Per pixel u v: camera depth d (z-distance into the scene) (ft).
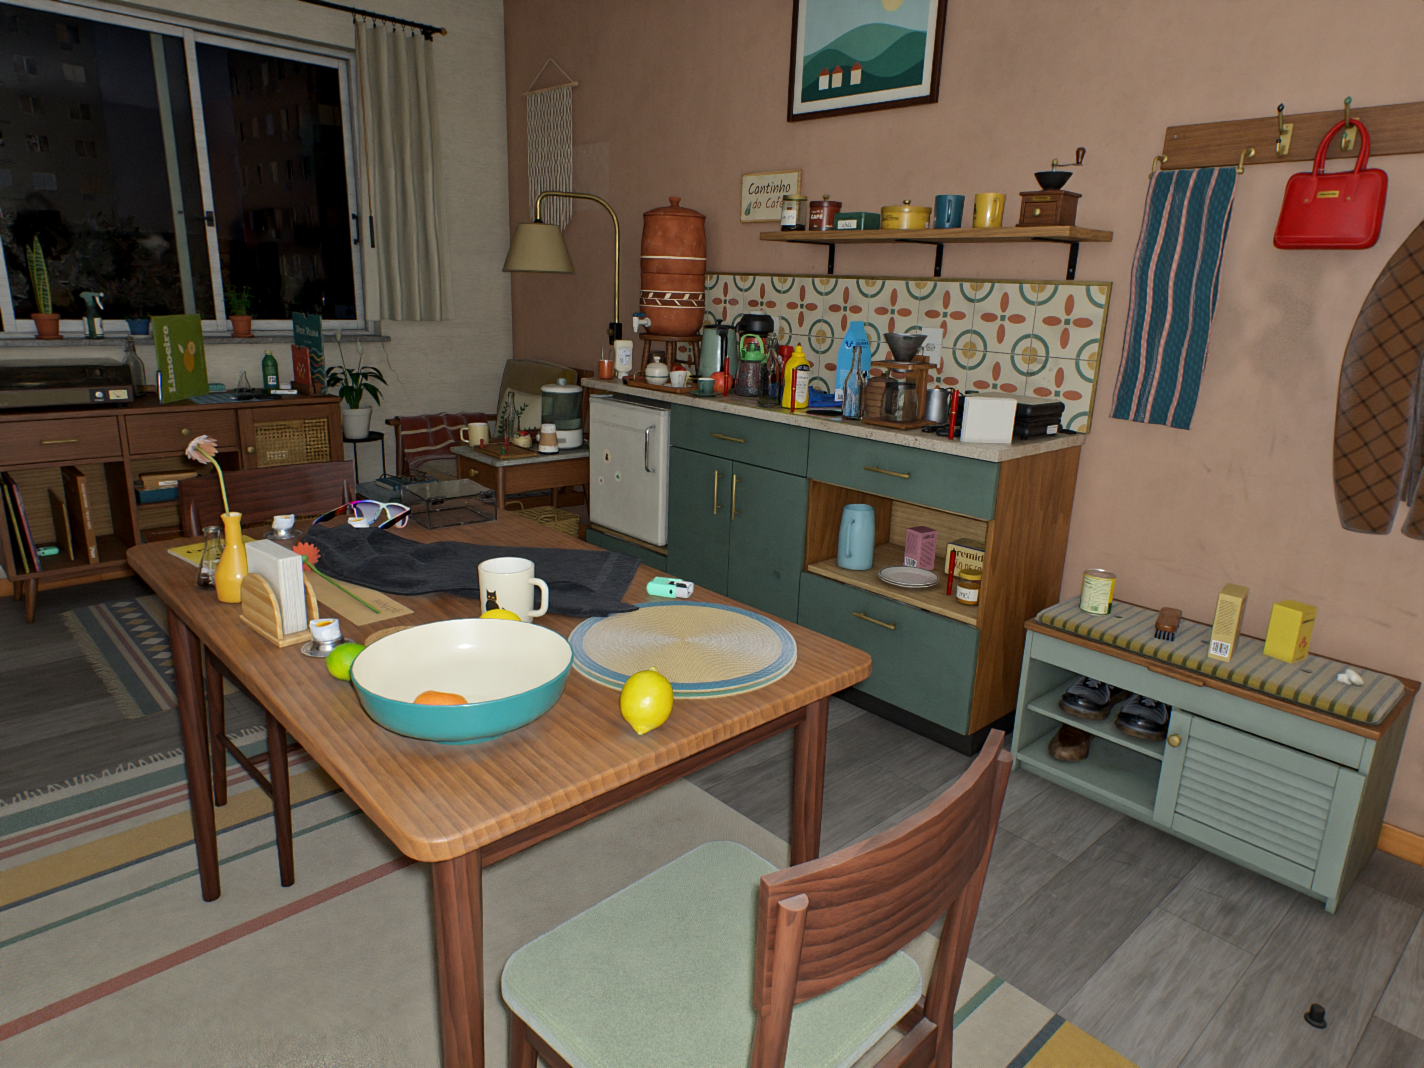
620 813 7.184
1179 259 7.290
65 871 6.312
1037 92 8.198
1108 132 7.806
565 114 13.199
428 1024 5.131
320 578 5.013
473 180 14.291
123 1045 4.946
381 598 4.743
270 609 4.105
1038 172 7.610
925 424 8.334
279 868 6.403
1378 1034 5.356
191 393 11.582
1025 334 8.592
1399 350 6.232
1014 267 8.606
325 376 12.073
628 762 3.240
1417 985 5.752
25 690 8.917
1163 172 7.316
